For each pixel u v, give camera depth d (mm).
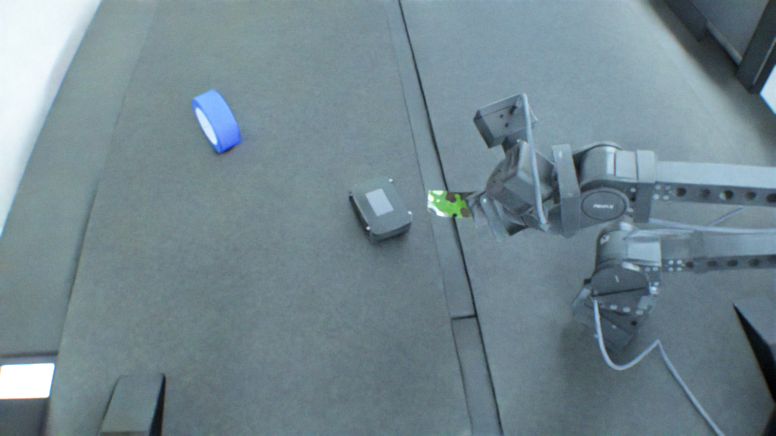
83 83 1244
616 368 727
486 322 822
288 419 742
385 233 880
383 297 854
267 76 1201
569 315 822
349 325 827
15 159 1209
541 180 611
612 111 1100
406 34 1294
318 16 1344
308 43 1272
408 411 744
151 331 829
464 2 1366
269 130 1092
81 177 1049
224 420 742
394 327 823
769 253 590
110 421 706
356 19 1328
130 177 1031
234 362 795
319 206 968
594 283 696
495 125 667
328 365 789
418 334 814
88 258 917
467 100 1127
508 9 1343
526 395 750
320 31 1301
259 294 865
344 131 1082
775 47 1038
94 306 858
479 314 830
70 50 1507
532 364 777
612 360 774
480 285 861
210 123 975
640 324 806
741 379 739
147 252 921
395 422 735
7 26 1201
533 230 922
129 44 1334
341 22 1323
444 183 1002
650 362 768
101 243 936
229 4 1406
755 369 746
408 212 902
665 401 730
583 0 1373
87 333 828
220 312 847
